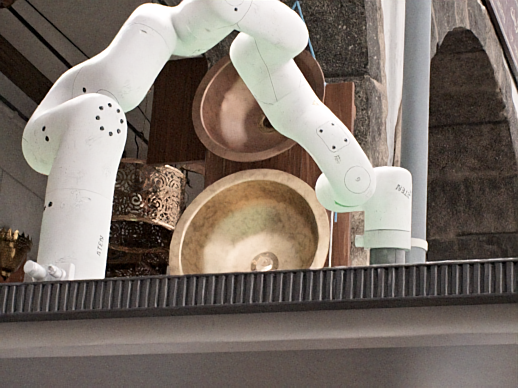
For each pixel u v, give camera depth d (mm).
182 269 3547
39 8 6247
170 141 4559
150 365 2023
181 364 2005
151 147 4576
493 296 1558
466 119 6033
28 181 6853
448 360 1885
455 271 1583
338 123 2187
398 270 1608
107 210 1945
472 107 5966
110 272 6579
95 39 6494
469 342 1625
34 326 1795
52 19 6337
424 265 1598
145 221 5069
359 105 3800
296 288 1644
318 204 3492
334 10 3835
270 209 3646
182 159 4518
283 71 2208
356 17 3815
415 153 3930
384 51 3968
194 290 1690
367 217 2240
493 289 1563
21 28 6440
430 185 6335
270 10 2148
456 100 5946
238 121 3766
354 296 1618
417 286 1596
